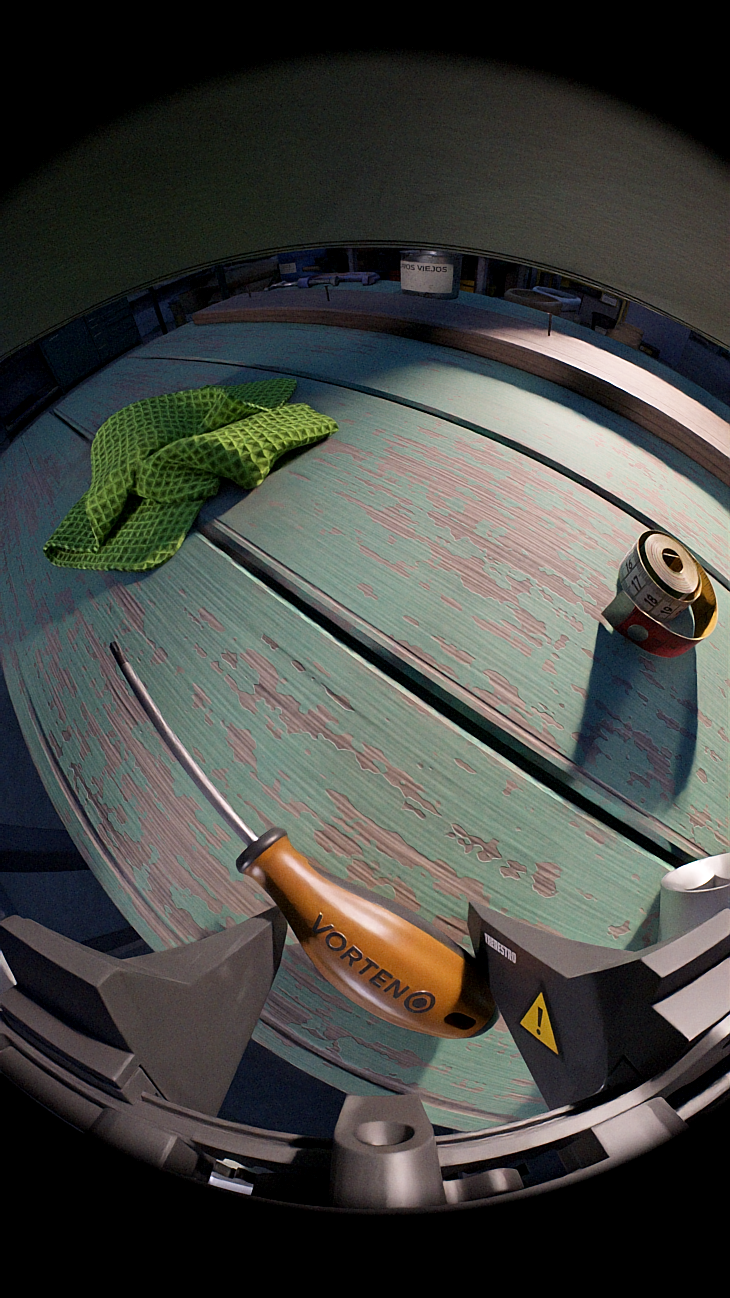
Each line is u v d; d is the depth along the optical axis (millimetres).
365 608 145
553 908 91
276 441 174
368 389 234
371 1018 74
